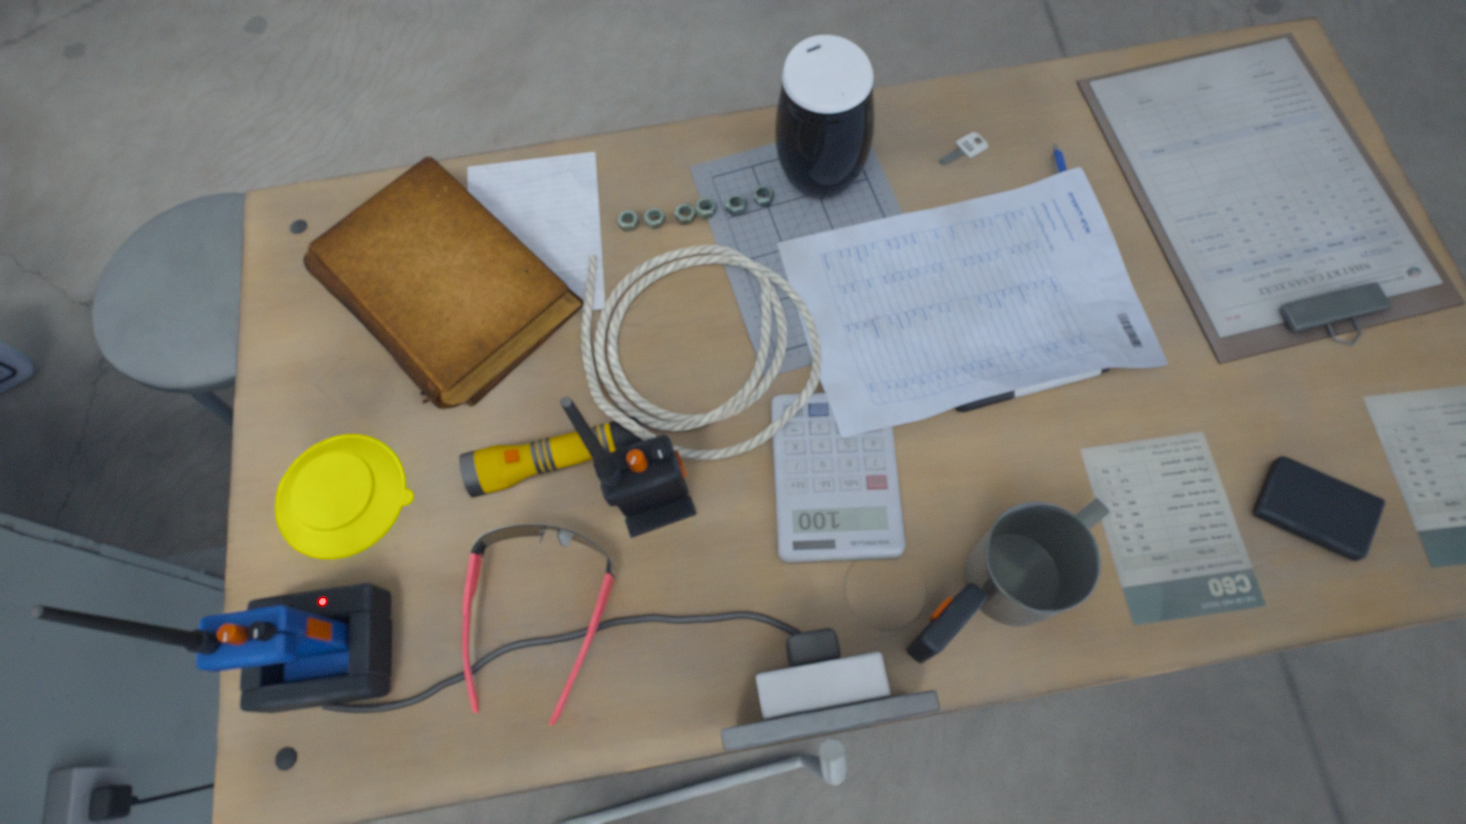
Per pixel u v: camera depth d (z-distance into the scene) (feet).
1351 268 2.481
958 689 2.106
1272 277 2.479
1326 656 4.591
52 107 6.319
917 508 2.277
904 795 4.415
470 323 2.355
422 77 6.298
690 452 2.299
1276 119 2.683
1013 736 4.501
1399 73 5.995
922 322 2.466
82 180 6.061
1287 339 2.408
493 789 2.060
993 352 2.431
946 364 2.422
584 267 2.586
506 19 6.478
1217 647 2.121
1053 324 2.460
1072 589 2.066
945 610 1.920
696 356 2.466
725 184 2.671
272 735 2.124
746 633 2.174
